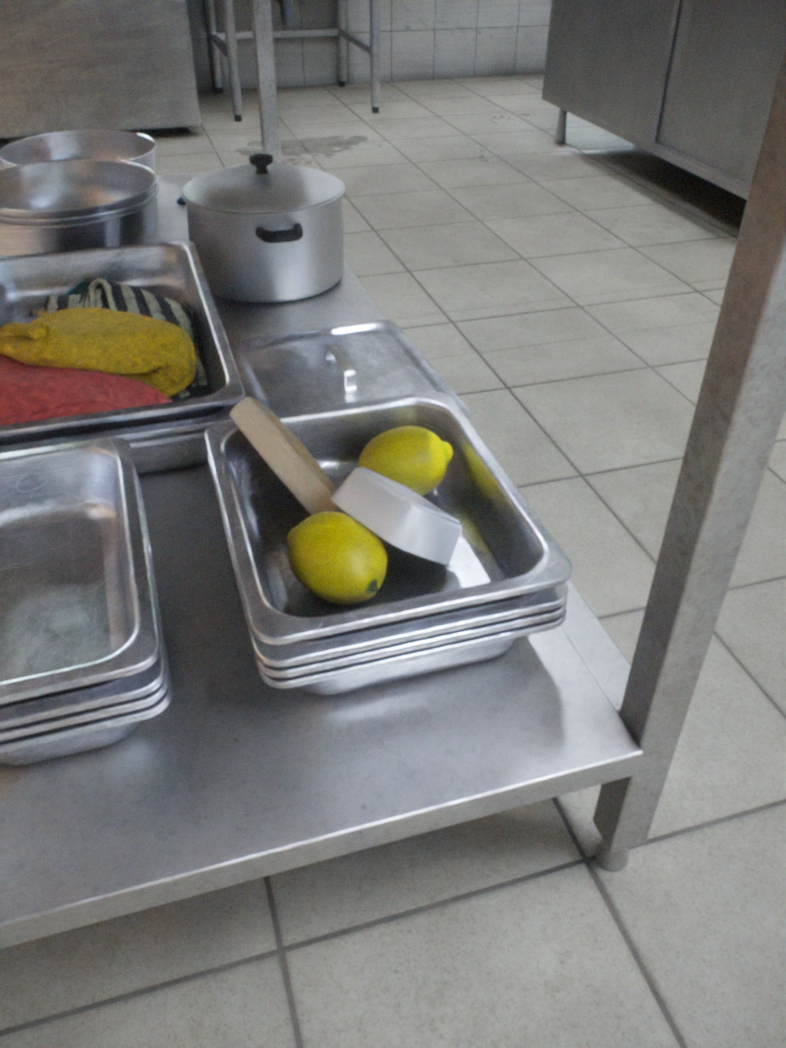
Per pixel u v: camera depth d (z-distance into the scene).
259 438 0.825
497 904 0.795
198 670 0.756
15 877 0.600
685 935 0.773
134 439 0.941
